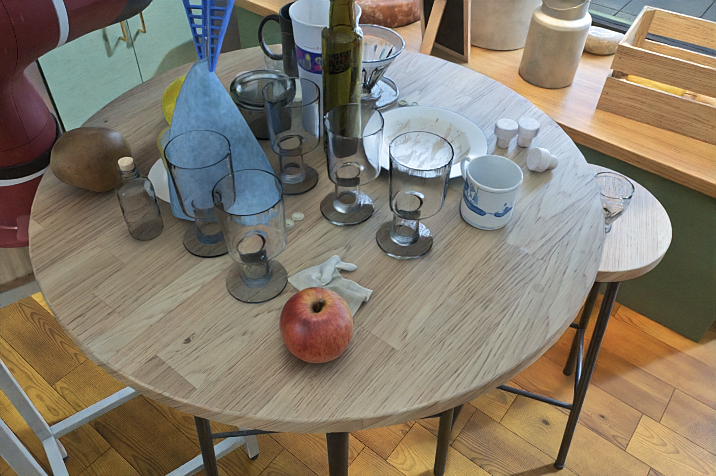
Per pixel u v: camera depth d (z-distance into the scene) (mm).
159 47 2281
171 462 1515
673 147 1596
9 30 629
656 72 1575
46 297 616
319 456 1534
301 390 545
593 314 1883
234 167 667
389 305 618
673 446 1573
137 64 2238
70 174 690
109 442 1550
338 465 839
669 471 1524
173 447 1544
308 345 523
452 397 544
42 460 1512
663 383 1709
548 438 1582
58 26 665
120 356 567
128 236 682
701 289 1700
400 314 610
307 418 525
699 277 1683
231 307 612
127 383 563
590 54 1959
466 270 655
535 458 1542
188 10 589
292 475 1498
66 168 687
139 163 778
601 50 1933
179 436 1566
